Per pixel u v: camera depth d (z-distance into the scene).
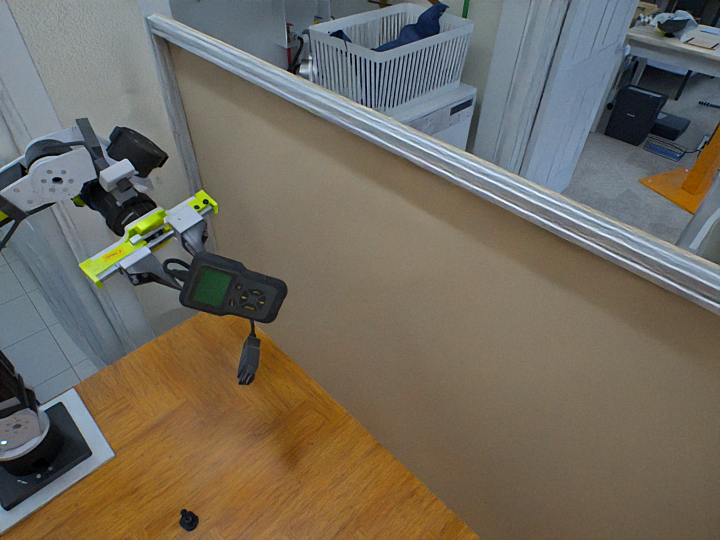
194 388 0.972
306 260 0.755
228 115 0.714
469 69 2.282
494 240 0.450
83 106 0.922
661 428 0.414
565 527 0.589
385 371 0.740
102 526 0.776
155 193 1.126
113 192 0.582
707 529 0.430
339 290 0.723
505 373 0.531
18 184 0.549
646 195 3.180
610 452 0.472
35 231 1.189
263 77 0.564
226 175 0.822
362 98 1.841
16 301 2.313
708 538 0.434
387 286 0.621
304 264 0.767
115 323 1.296
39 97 0.849
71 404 0.928
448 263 0.513
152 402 0.946
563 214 0.362
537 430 0.538
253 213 0.816
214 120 0.755
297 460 0.866
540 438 0.541
